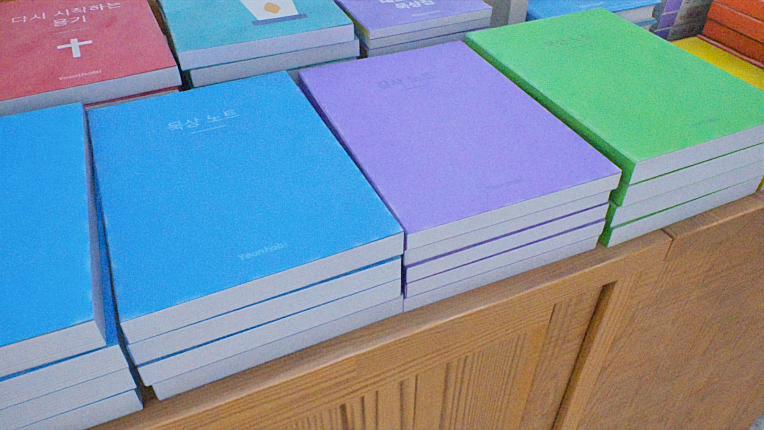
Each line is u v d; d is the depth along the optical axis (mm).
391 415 455
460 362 449
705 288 512
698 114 406
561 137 395
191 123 404
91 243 306
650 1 600
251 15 490
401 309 364
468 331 378
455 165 371
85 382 285
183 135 393
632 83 440
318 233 319
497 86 449
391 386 429
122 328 275
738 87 435
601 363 520
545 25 522
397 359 363
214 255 306
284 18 486
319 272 310
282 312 316
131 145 383
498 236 360
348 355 342
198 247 310
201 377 322
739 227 451
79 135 377
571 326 470
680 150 375
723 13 609
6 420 279
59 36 483
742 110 410
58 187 336
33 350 260
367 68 473
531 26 521
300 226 323
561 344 482
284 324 322
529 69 458
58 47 467
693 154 384
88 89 424
